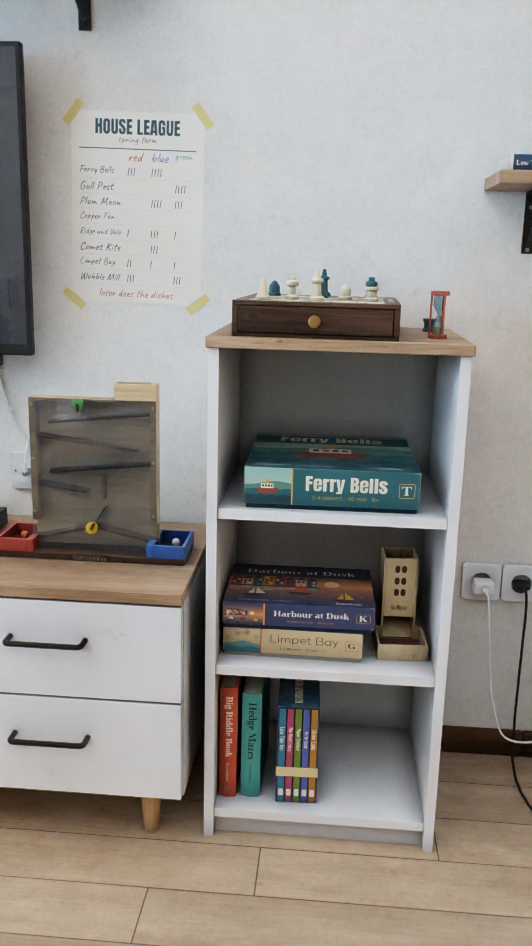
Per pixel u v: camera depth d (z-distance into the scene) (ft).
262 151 5.412
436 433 5.372
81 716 4.923
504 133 5.273
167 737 4.910
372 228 5.467
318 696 5.285
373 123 5.321
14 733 4.946
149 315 5.712
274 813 5.205
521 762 6.136
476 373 5.627
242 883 4.874
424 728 5.320
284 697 5.263
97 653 4.822
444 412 5.031
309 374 5.648
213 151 5.436
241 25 5.251
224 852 5.125
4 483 6.073
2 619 4.820
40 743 4.859
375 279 5.539
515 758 6.184
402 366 5.587
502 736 6.175
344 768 5.672
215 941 4.455
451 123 5.284
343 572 5.554
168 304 5.682
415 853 5.160
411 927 4.583
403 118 5.300
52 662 4.858
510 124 5.259
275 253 5.552
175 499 5.998
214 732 5.102
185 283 5.640
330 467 4.784
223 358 4.760
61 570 5.005
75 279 5.693
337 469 4.742
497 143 5.290
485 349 5.586
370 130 5.332
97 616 4.768
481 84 5.219
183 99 5.378
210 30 5.272
